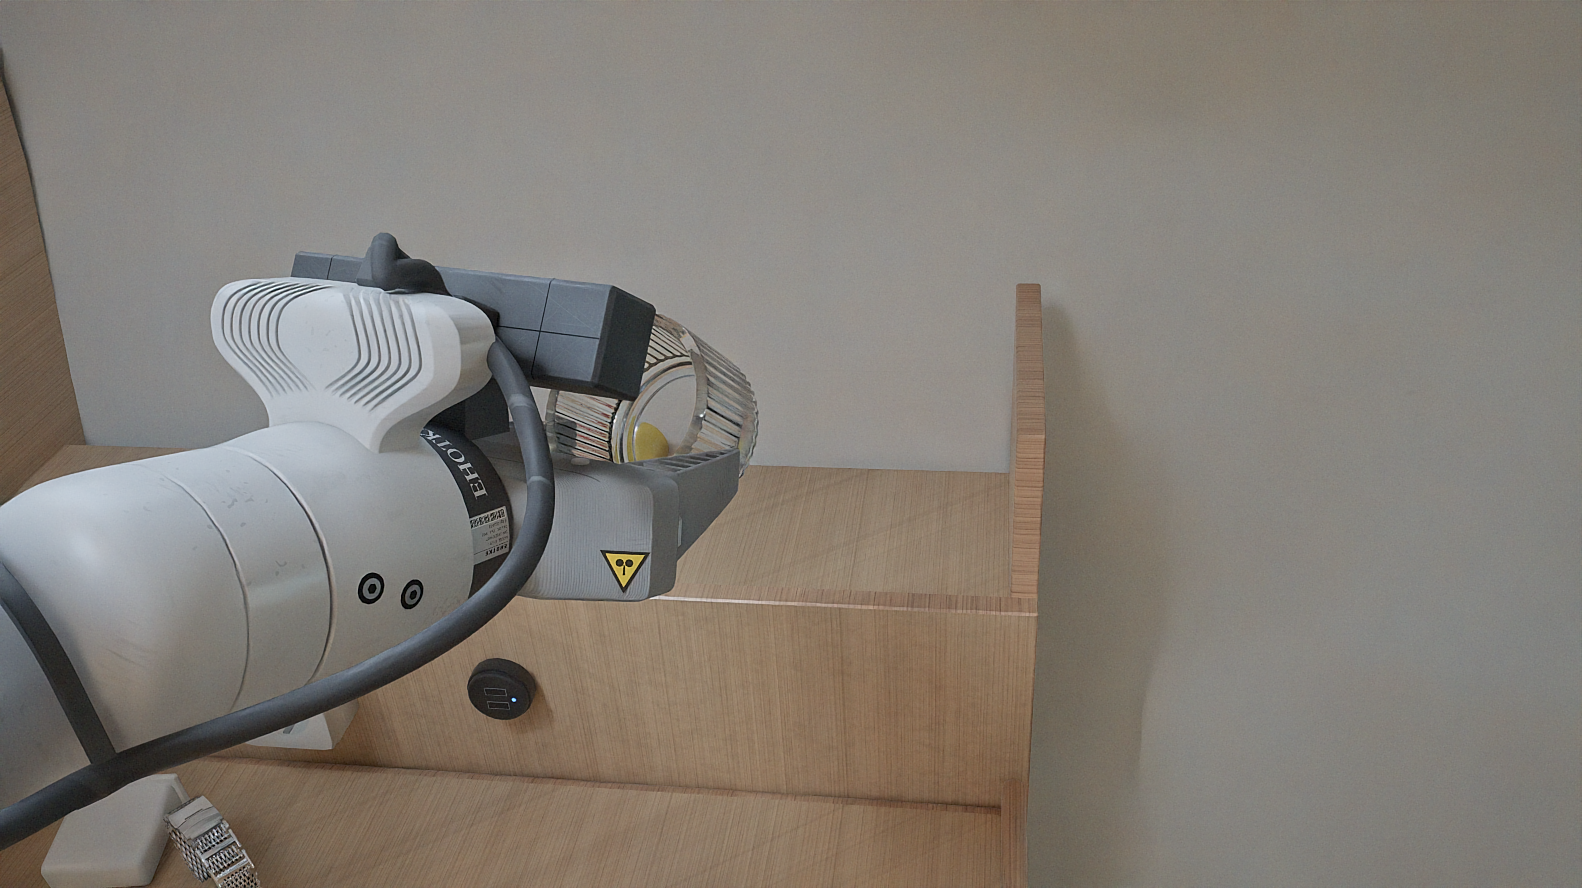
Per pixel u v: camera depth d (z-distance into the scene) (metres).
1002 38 0.826
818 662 0.774
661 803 0.827
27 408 0.974
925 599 0.750
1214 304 0.858
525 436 0.347
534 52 0.880
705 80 0.870
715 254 0.905
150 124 0.947
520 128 0.902
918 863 0.777
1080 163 0.846
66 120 0.958
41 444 0.990
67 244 0.987
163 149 0.951
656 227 0.906
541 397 0.958
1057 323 0.879
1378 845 0.979
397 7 0.881
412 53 0.894
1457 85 0.796
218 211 0.958
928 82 0.847
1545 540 0.875
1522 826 0.953
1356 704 0.941
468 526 0.383
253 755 0.888
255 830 0.828
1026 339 0.776
